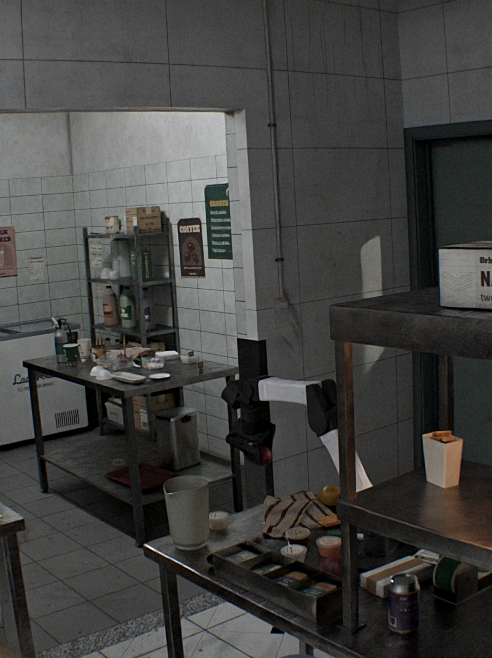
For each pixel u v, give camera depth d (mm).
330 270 4035
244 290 3819
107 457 5281
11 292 6962
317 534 2289
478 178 4104
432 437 1795
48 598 3893
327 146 3961
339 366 1672
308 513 2445
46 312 7180
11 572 2530
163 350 6211
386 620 1777
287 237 3851
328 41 3916
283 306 3857
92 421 7021
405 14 4158
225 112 3751
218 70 3537
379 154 4186
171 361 5030
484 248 1455
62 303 7269
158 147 6103
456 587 1814
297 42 3797
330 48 3927
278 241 3795
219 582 2025
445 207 4296
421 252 4338
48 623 3639
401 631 1697
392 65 4203
